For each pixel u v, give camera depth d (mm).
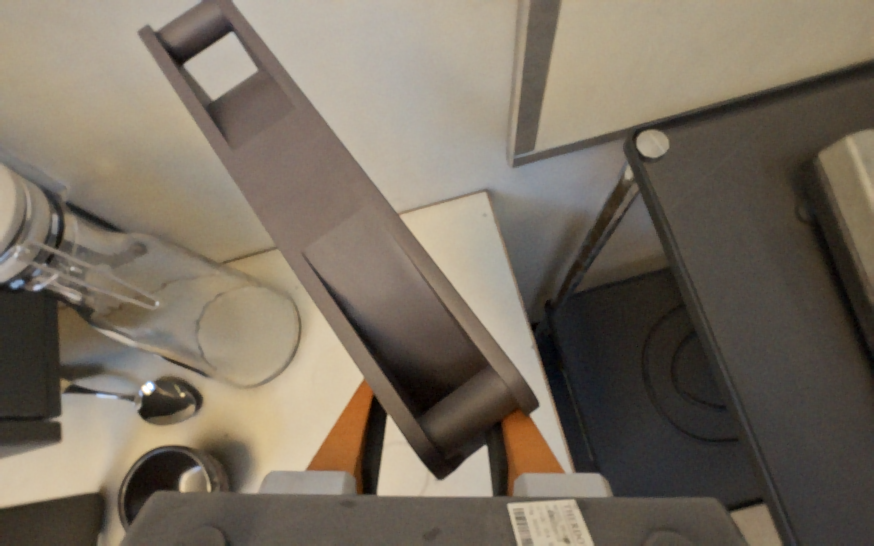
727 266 329
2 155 285
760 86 395
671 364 797
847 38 361
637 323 818
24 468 451
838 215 280
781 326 315
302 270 107
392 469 420
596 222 475
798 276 322
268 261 480
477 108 356
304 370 450
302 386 446
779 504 280
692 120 356
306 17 249
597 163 487
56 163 302
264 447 435
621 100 365
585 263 570
